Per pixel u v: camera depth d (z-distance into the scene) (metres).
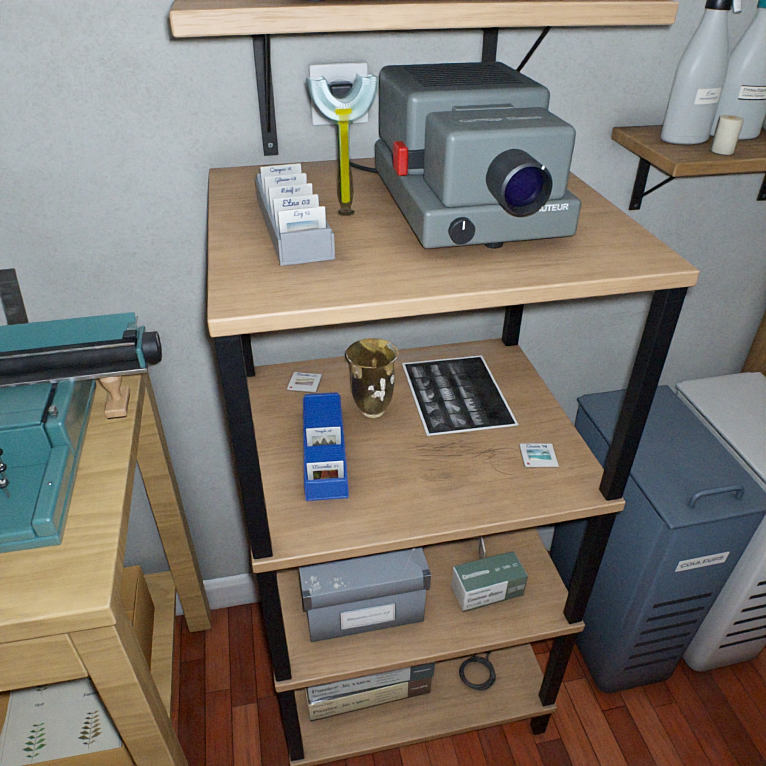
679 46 1.019
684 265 0.711
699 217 1.217
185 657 1.470
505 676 1.313
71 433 0.827
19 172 0.926
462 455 0.992
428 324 1.231
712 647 1.377
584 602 1.066
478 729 1.345
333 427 0.960
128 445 0.888
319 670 1.029
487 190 0.682
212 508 1.393
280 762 1.290
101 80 0.881
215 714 1.367
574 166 1.104
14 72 0.853
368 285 0.670
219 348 0.642
